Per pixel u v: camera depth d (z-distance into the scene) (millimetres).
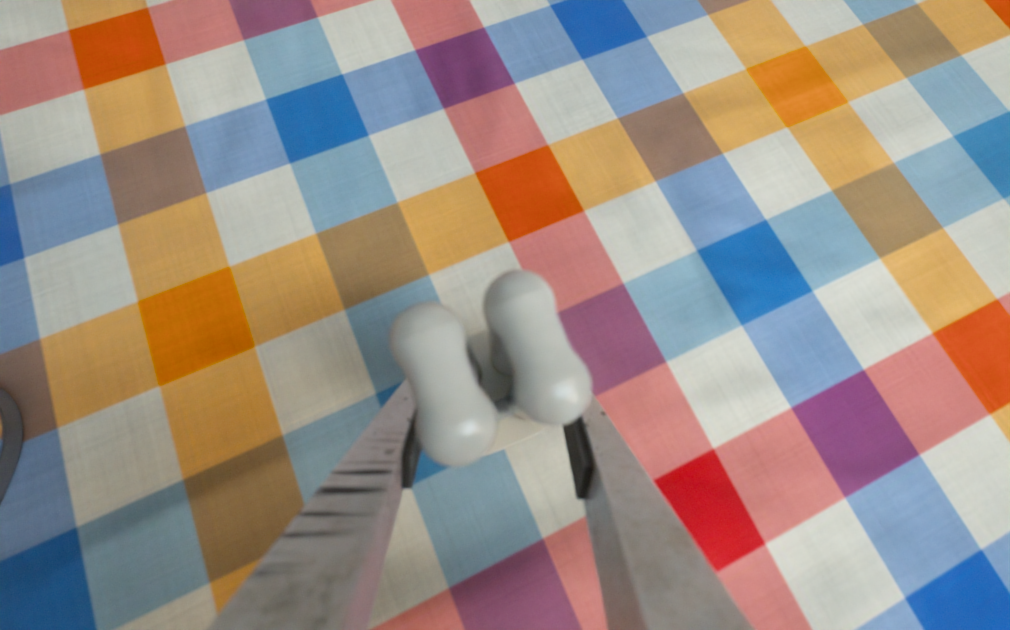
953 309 171
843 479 152
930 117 195
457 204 174
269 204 171
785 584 143
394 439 82
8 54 185
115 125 178
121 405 150
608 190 179
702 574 62
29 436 146
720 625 55
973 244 179
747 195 181
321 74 188
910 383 162
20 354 153
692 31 202
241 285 162
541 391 55
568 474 149
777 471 152
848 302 170
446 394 55
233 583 137
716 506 148
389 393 154
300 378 154
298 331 159
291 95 185
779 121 191
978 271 176
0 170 171
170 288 161
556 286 167
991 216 183
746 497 150
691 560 64
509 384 120
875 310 170
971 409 161
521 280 59
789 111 193
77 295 159
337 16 197
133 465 145
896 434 157
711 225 176
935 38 207
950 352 166
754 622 140
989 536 149
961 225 181
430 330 56
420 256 168
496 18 200
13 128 176
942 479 154
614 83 193
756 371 161
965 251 178
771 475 152
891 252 176
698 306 167
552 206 176
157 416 149
